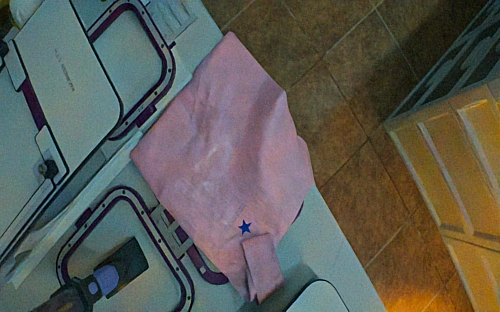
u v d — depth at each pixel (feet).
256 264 1.698
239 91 1.795
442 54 4.296
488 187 2.640
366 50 4.294
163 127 1.760
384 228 4.218
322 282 1.552
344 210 4.226
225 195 1.773
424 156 3.706
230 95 1.789
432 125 3.199
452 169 3.224
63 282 1.746
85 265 1.798
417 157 3.895
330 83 4.279
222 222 1.749
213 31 1.840
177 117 1.787
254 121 1.735
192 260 1.774
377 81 4.281
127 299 1.792
